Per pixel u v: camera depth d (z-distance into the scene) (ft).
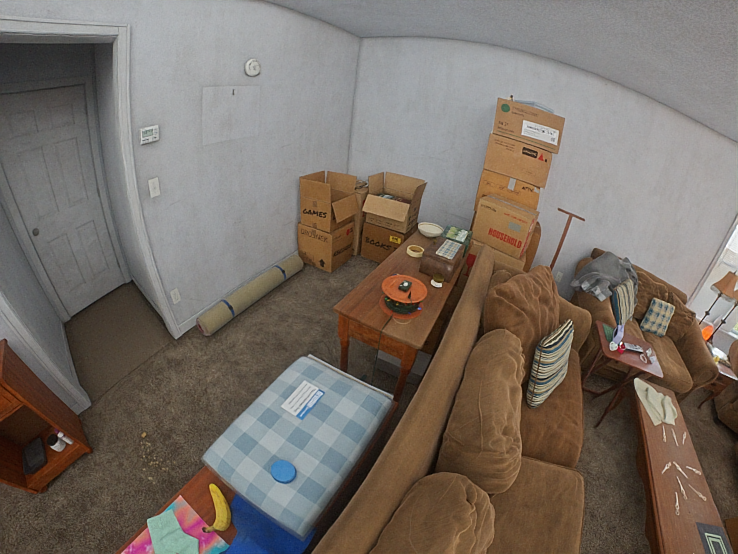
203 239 5.626
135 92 2.730
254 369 5.330
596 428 4.175
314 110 7.244
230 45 3.865
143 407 3.758
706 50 1.256
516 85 5.986
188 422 3.868
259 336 6.138
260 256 7.675
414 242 5.445
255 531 1.529
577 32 2.924
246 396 4.717
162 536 1.237
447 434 2.104
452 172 8.378
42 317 3.082
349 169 10.142
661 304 4.678
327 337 6.431
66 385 2.680
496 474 1.861
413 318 3.535
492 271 5.035
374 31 6.433
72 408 2.772
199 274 5.817
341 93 7.928
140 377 4.305
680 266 5.042
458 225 9.117
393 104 8.147
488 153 6.199
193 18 2.792
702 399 3.985
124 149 3.033
